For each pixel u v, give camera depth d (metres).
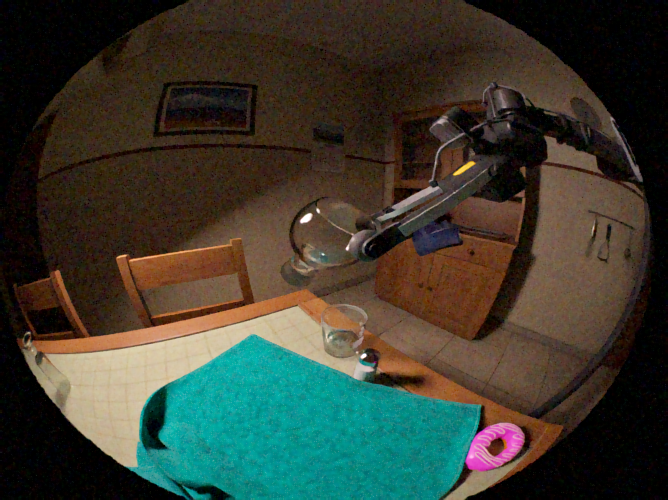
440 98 1.107
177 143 0.839
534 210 0.880
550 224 0.802
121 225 0.794
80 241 0.633
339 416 0.205
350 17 0.498
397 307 1.624
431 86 1.102
